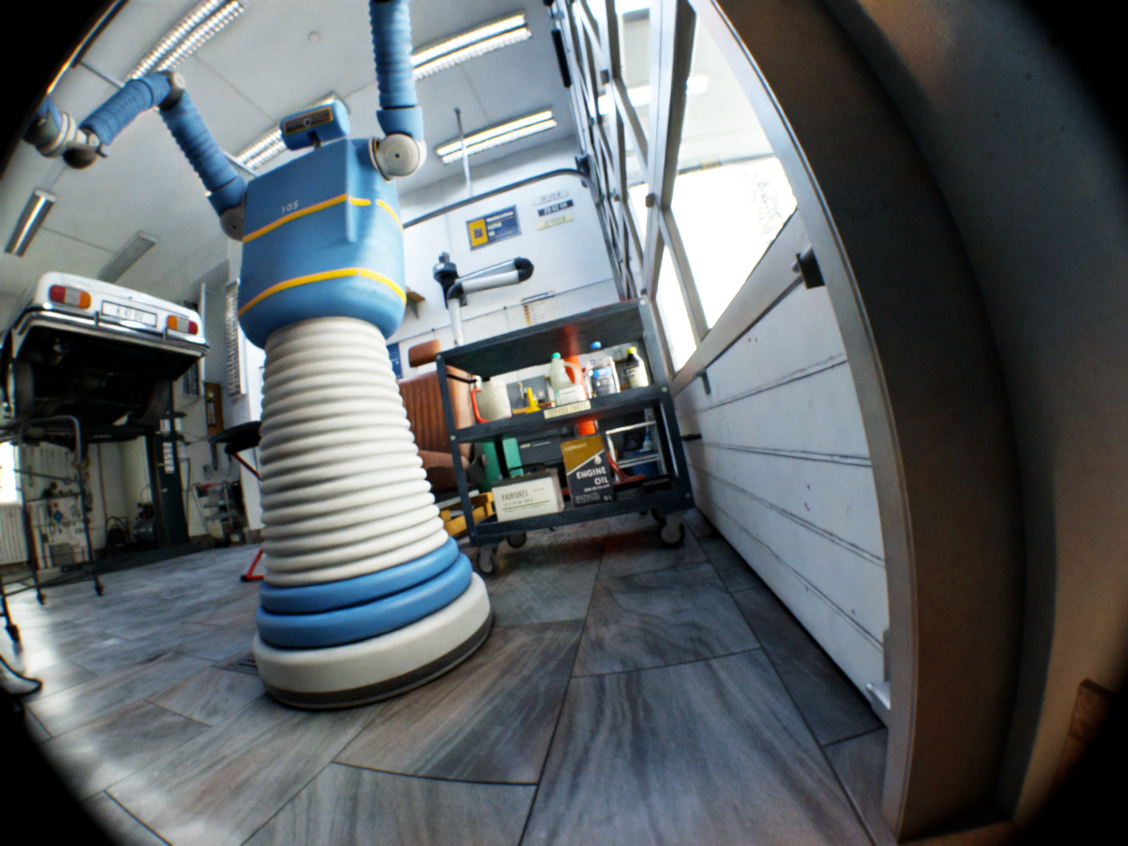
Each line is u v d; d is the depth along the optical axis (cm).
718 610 75.4
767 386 55.8
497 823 32.7
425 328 470.4
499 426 136.2
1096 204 9.3
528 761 43.1
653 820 30.1
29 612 110.0
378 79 78.2
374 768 43.0
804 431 46.1
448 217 474.0
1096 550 12.0
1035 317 15.6
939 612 19.3
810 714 38.8
